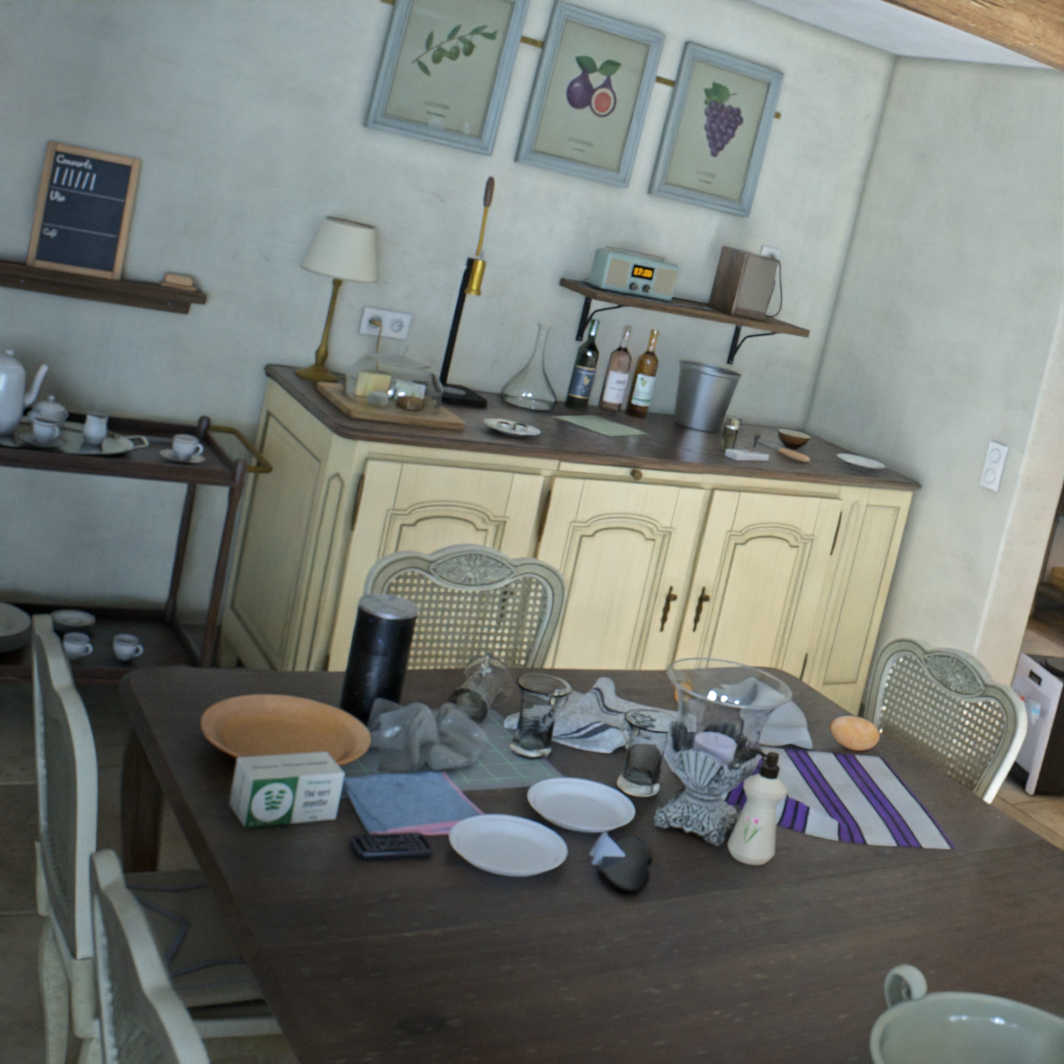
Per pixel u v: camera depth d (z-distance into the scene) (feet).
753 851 6.777
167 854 9.354
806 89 16.415
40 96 10.970
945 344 15.738
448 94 13.462
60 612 11.211
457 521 11.846
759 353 16.676
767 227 16.414
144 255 11.814
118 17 11.287
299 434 11.791
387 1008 4.788
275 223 12.579
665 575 13.410
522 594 9.170
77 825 5.177
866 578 15.362
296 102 12.503
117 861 4.261
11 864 8.540
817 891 6.694
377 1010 4.757
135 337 11.881
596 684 8.324
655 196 15.322
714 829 6.907
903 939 6.413
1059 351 14.637
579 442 12.933
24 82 10.859
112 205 11.452
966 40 14.668
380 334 13.251
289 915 5.186
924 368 15.924
